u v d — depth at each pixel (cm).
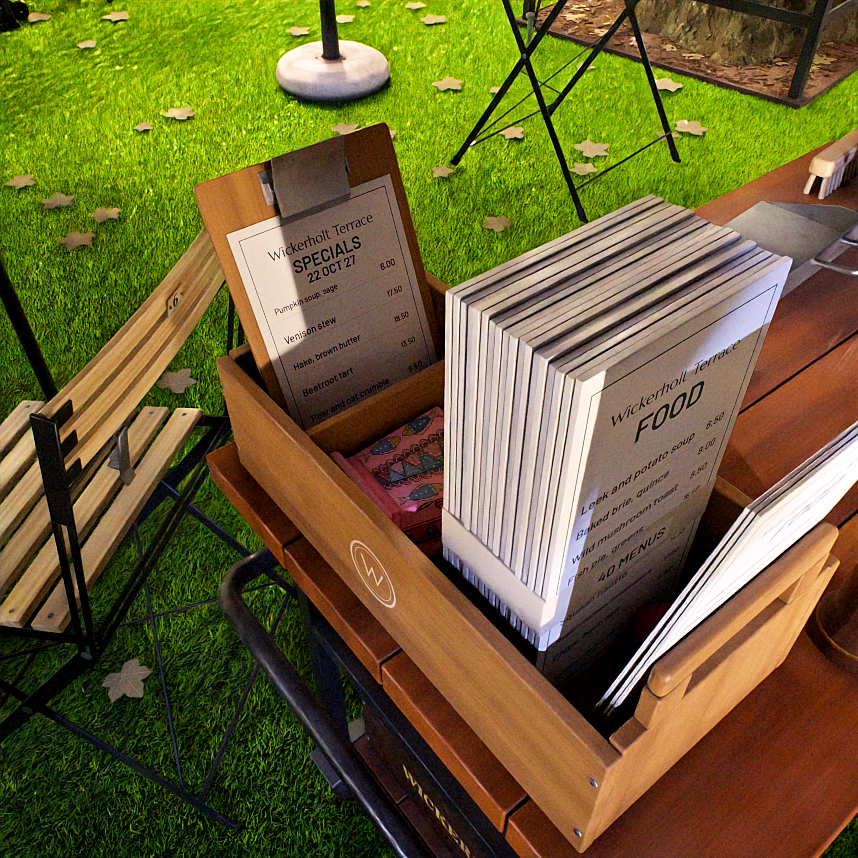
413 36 363.2
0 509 109.2
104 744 113.2
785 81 318.6
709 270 40.5
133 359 75.6
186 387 197.3
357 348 68.6
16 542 104.1
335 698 104.9
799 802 52.4
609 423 38.2
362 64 314.8
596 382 35.1
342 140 61.3
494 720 51.6
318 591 64.1
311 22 376.3
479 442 43.7
